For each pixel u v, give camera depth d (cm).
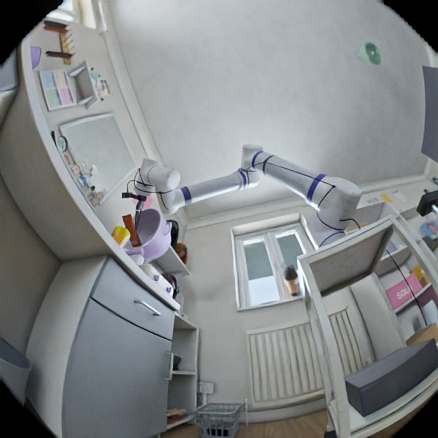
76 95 57.7
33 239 38.4
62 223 37.1
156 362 47.2
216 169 184.6
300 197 208.8
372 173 178.6
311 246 172.8
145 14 55.4
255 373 76.0
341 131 146.7
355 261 50.7
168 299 70.3
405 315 61.3
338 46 75.4
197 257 184.9
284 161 75.5
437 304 35.7
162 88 121.3
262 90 126.7
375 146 150.7
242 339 105.4
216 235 205.4
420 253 23.1
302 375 65.6
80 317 28.0
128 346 38.6
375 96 104.7
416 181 160.5
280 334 93.3
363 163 170.4
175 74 112.9
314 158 173.3
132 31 68.1
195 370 82.4
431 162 128.1
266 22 72.4
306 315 105.1
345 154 165.6
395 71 64.9
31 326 24.1
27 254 33.8
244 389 73.6
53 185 28.4
